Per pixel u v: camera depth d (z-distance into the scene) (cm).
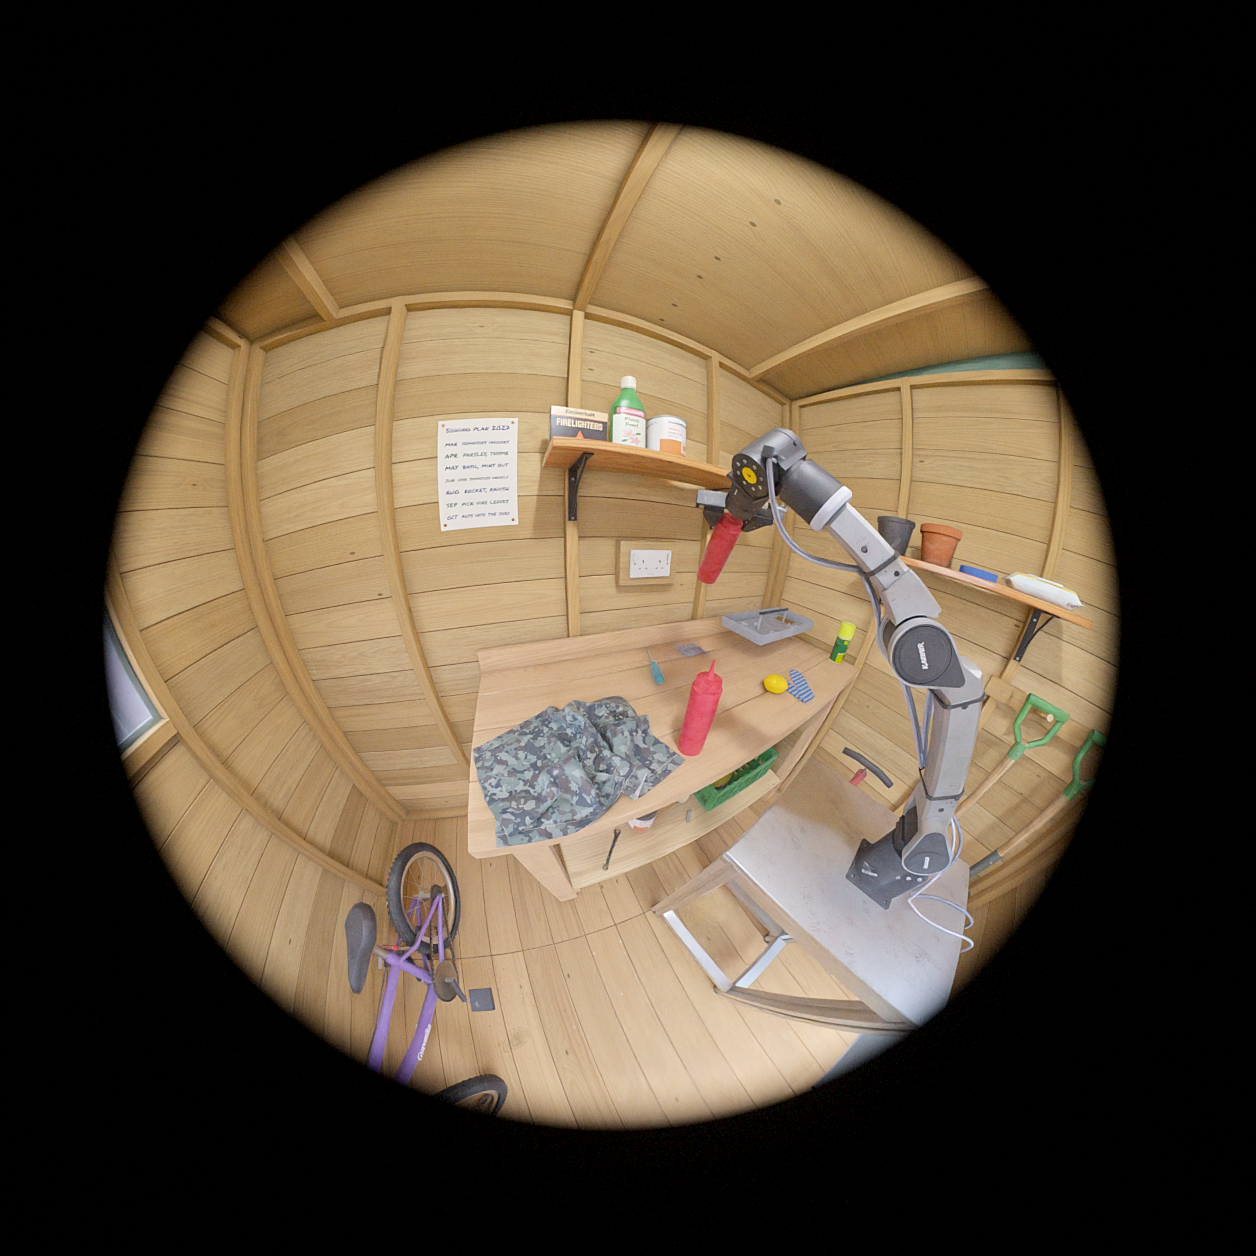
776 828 26.9
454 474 48.3
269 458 21.6
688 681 64.8
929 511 37.8
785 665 71.3
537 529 62.1
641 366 51.3
